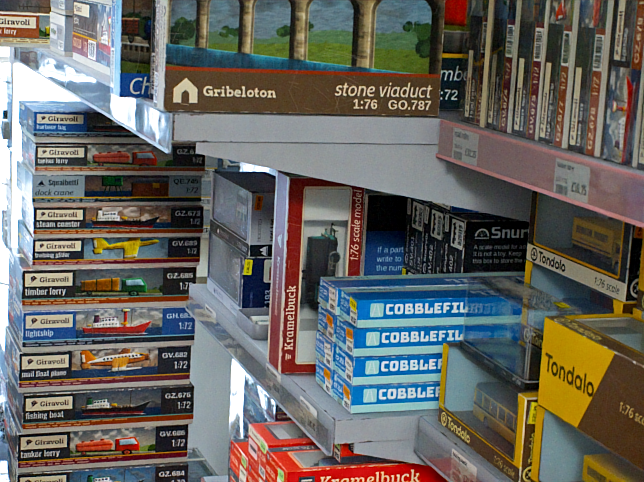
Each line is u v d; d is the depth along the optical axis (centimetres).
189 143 243.9
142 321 247.2
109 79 174.0
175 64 137.7
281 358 165.6
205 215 333.0
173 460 254.6
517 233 170.4
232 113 140.6
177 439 253.9
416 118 146.2
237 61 139.7
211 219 205.4
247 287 189.5
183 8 136.9
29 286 239.4
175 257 247.1
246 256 189.2
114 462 250.9
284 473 155.0
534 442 129.5
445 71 154.4
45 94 481.5
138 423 250.3
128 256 244.2
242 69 140.0
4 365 428.8
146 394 249.6
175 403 251.8
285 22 140.5
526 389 133.7
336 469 156.4
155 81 141.6
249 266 189.0
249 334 181.8
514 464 133.5
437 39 146.1
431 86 146.9
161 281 246.9
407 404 154.4
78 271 241.6
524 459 132.3
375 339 151.5
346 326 152.7
